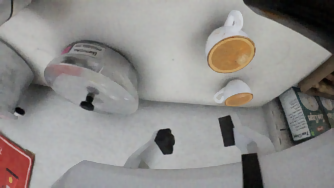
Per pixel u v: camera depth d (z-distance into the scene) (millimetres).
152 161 85
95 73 148
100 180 55
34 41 166
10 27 124
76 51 158
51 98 318
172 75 246
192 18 141
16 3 66
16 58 183
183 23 149
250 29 140
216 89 281
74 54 154
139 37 172
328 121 233
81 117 302
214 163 269
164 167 258
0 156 159
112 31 163
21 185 145
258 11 54
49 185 180
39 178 181
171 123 324
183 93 306
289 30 124
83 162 77
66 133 269
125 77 196
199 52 189
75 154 244
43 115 281
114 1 124
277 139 281
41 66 237
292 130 280
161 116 333
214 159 275
